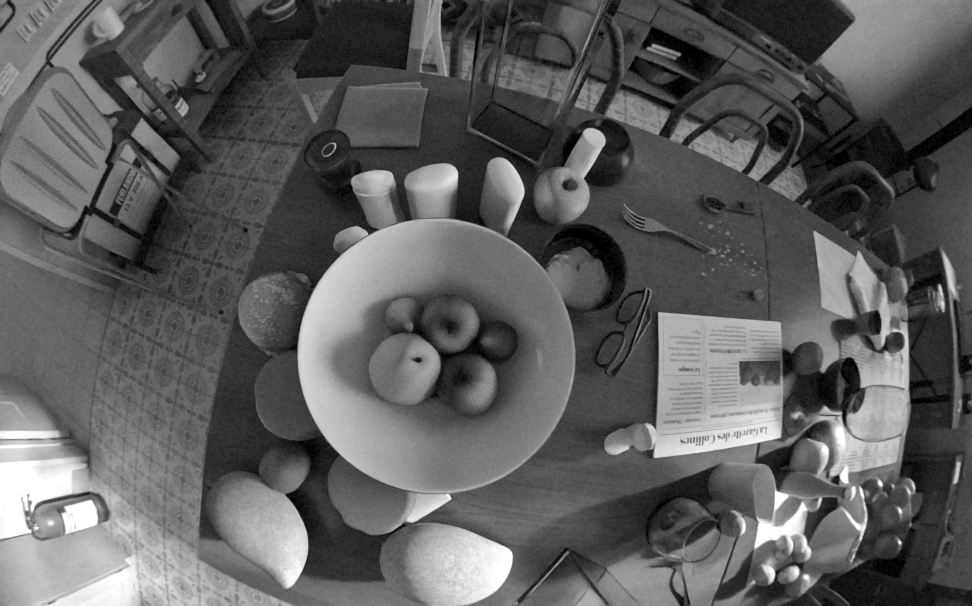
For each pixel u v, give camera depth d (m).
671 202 0.525
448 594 0.269
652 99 1.599
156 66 0.946
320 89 0.973
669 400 0.436
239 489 0.294
